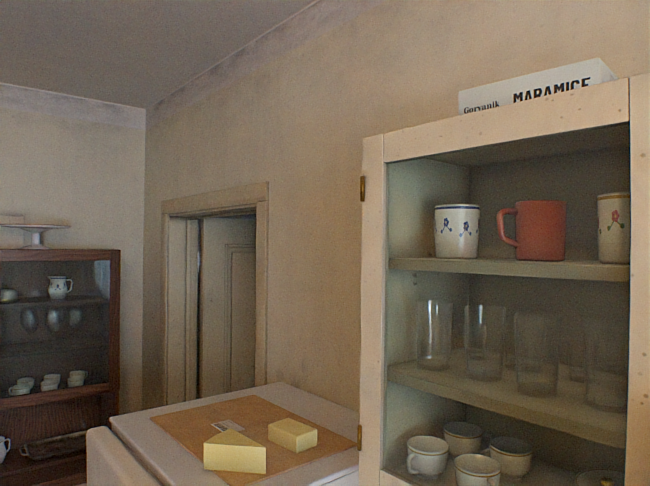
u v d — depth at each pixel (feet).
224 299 8.042
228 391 8.121
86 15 5.000
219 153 6.263
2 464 6.571
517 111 1.952
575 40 2.754
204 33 5.466
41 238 7.463
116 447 3.207
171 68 6.570
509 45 3.086
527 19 2.988
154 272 8.074
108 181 8.144
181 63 6.387
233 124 5.979
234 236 8.155
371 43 4.088
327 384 4.483
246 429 3.440
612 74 2.212
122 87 7.368
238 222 8.203
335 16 4.466
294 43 4.979
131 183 8.405
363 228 2.653
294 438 3.048
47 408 7.445
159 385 7.850
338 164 4.405
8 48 5.824
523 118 1.932
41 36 5.498
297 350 4.860
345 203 4.322
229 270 8.138
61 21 5.127
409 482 2.385
